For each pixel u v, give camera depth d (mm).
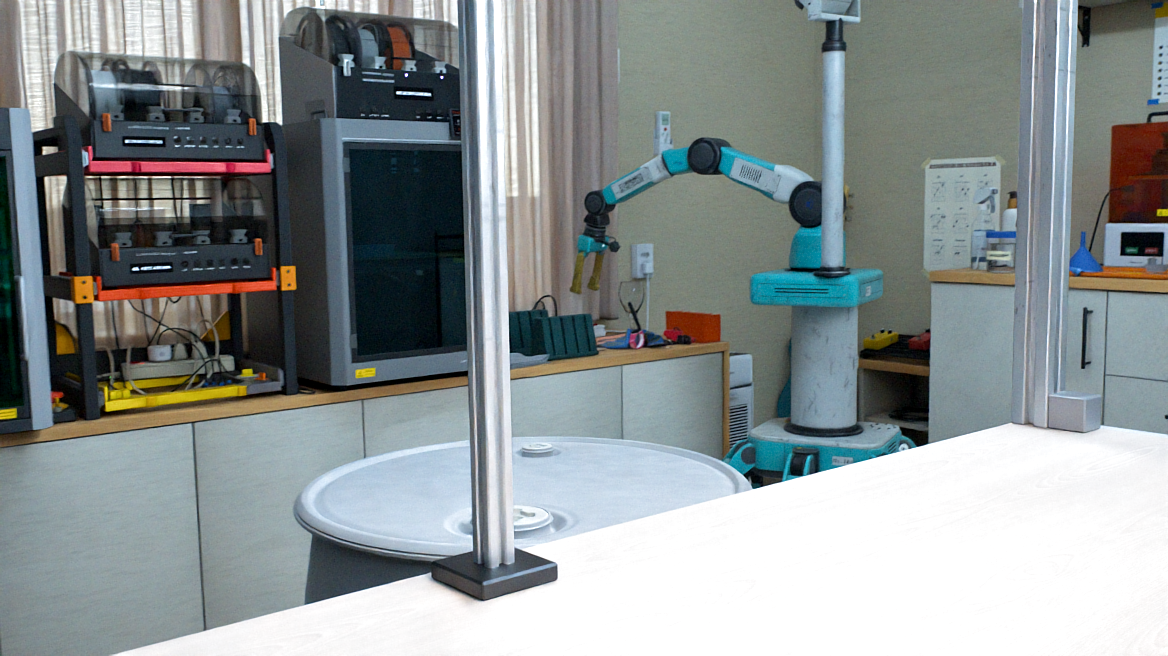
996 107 3881
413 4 3297
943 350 3447
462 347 2804
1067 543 789
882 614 660
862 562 755
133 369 2657
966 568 740
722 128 4182
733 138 4223
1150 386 2967
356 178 2983
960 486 950
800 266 2908
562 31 3568
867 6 4257
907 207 4195
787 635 631
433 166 3104
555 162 3626
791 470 2801
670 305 4089
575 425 3132
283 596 2624
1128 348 3004
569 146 3605
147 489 2408
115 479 2365
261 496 2571
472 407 718
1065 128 1164
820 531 828
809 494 933
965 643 615
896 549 782
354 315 2612
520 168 3501
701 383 3427
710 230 4186
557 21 3578
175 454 2440
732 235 4261
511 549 728
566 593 705
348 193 2578
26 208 2129
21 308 2106
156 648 627
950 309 3416
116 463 2364
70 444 2303
